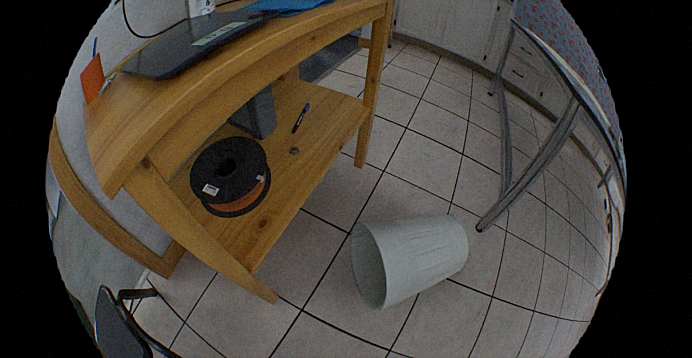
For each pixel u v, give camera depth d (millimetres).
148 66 161
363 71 1492
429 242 605
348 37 1858
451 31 1512
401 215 911
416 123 1214
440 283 758
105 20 113
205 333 612
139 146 130
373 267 784
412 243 591
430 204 942
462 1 1218
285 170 614
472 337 624
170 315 621
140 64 172
